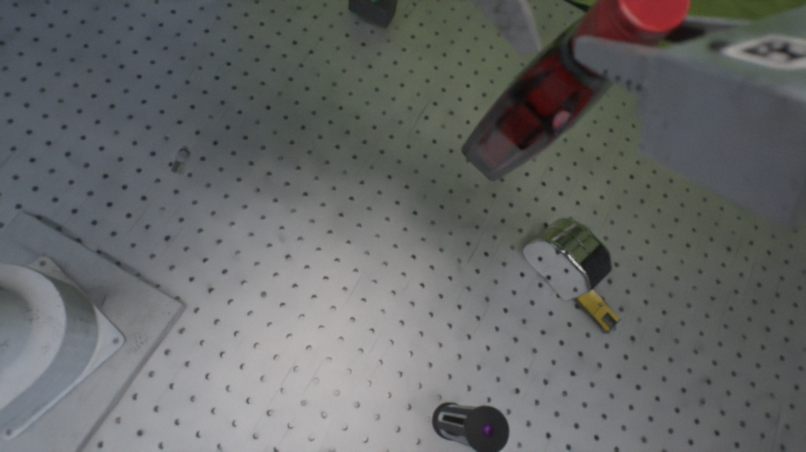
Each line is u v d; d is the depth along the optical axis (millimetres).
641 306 629
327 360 569
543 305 612
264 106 642
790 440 603
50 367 441
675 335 623
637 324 621
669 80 185
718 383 612
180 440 515
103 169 589
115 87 622
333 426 538
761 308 651
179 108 625
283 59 666
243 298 566
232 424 528
